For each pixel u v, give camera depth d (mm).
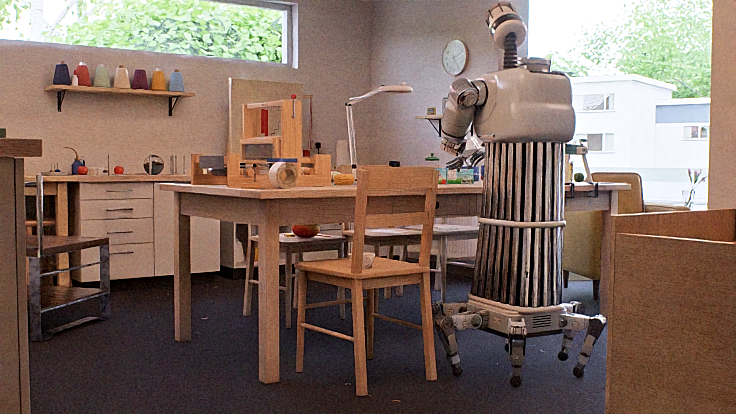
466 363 3305
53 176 4662
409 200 3369
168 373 3108
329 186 3389
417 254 6341
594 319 3021
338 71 6578
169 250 5161
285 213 3003
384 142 6652
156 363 3259
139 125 5573
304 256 5858
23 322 1514
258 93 5821
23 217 1504
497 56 5518
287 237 4160
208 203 3373
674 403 1662
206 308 4495
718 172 2169
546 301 3009
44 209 5104
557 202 3018
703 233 2004
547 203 2993
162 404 2708
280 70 6243
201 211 3434
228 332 3870
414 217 2947
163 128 5683
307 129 6424
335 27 6536
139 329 3914
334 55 6545
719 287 1573
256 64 6211
